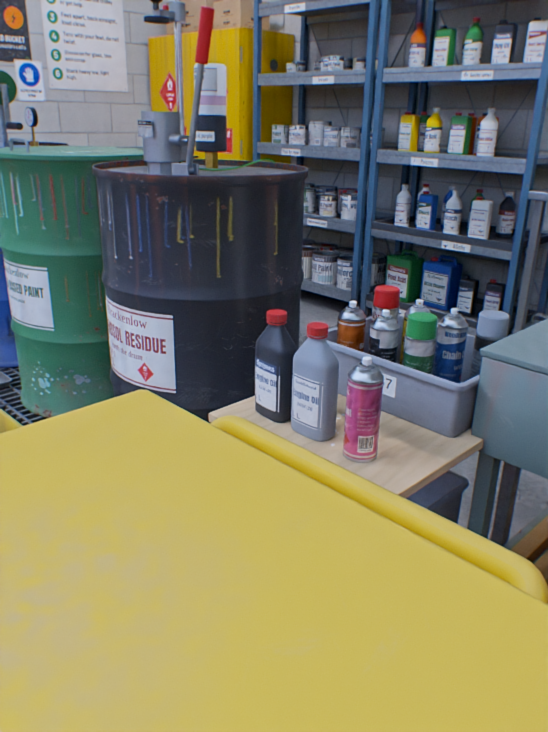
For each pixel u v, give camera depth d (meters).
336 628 0.353
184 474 0.501
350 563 0.405
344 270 3.870
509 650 0.341
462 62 3.271
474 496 1.342
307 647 0.340
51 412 2.219
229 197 1.476
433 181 3.742
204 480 0.493
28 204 1.955
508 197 3.296
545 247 3.335
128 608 0.364
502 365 1.188
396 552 0.416
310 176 4.411
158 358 1.624
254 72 3.931
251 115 4.134
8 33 3.947
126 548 0.414
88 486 0.482
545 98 2.765
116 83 4.529
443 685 0.319
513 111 3.312
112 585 0.382
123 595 0.374
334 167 4.242
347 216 3.774
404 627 0.355
